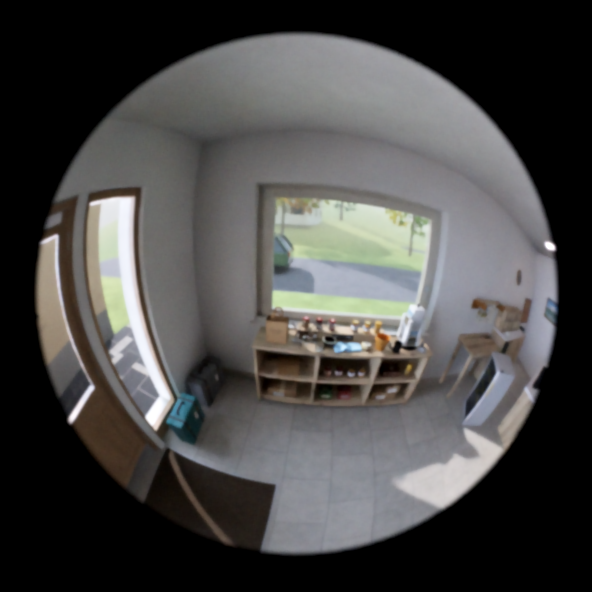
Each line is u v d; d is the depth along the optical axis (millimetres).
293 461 1310
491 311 1603
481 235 1467
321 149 1458
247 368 2334
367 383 1795
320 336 1894
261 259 2006
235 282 1966
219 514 498
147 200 1047
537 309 1103
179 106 564
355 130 1233
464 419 1280
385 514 460
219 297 2041
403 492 699
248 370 2344
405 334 1685
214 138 1412
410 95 398
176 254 1601
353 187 1573
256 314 2191
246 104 830
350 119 1034
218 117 963
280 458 1335
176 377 1629
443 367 2104
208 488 811
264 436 1571
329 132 1376
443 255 1679
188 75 214
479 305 1634
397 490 764
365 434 1584
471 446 786
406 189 1490
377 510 566
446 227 1570
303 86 614
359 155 1438
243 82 507
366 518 489
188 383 1677
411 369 1919
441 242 1704
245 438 1514
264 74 444
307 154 1489
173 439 1245
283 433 1628
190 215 1709
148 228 1152
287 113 1034
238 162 1556
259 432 1611
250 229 1777
